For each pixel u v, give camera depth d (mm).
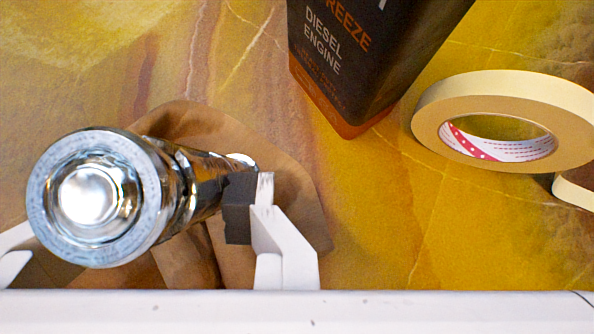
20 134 296
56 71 313
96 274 197
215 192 80
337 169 290
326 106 280
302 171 285
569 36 328
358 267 269
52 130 297
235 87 310
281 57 319
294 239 72
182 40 323
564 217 281
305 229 245
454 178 289
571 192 286
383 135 299
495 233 277
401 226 278
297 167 287
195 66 315
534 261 272
